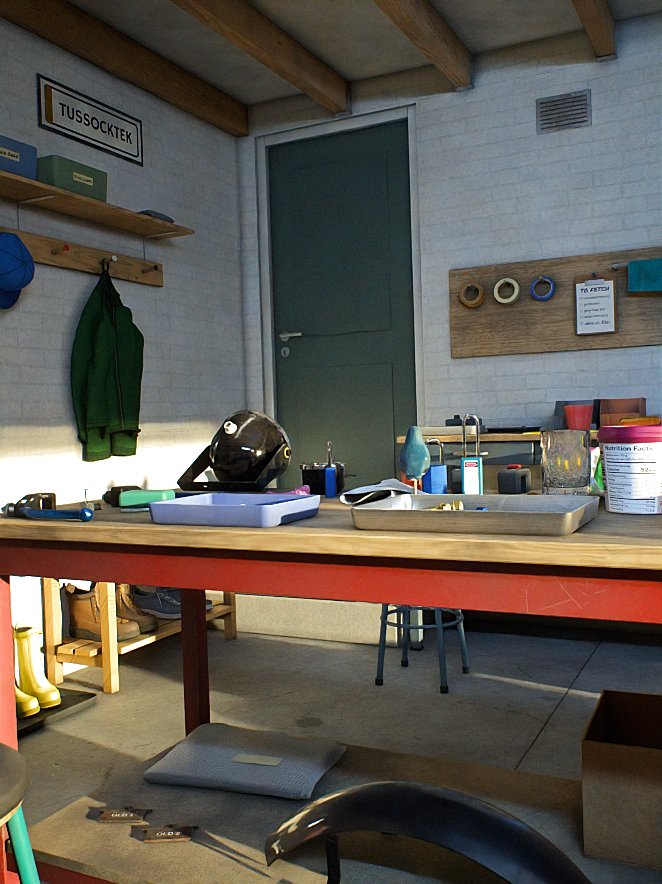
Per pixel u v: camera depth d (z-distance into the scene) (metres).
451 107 3.827
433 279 3.895
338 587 1.031
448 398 3.883
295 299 4.276
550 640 3.471
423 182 3.900
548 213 3.649
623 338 3.511
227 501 1.273
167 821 1.353
